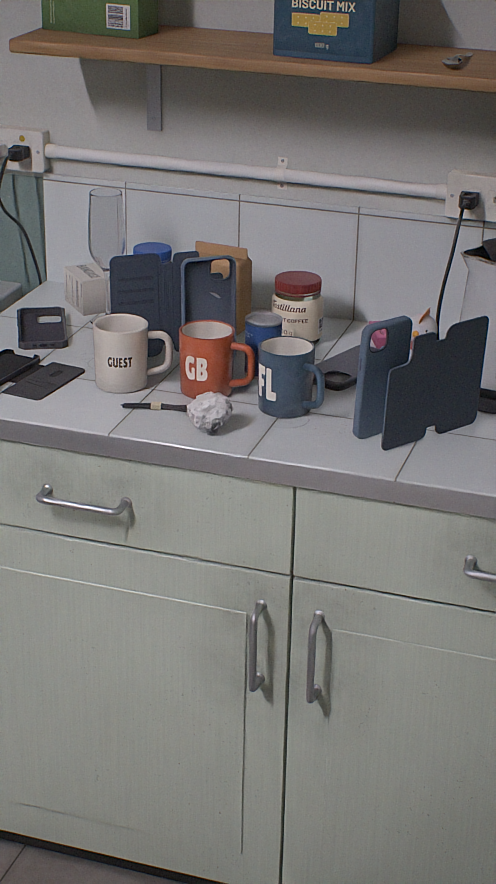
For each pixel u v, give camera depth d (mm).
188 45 2249
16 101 2546
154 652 2204
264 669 2160
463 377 2077
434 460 2018
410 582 2029
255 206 2474
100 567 2179
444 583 2013
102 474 2114
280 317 2255
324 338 2422
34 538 2195
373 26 2119
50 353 2340
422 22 2286
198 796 2285
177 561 2133
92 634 2226
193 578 2136
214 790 2271
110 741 2296
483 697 2060
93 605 2205
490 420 2141
